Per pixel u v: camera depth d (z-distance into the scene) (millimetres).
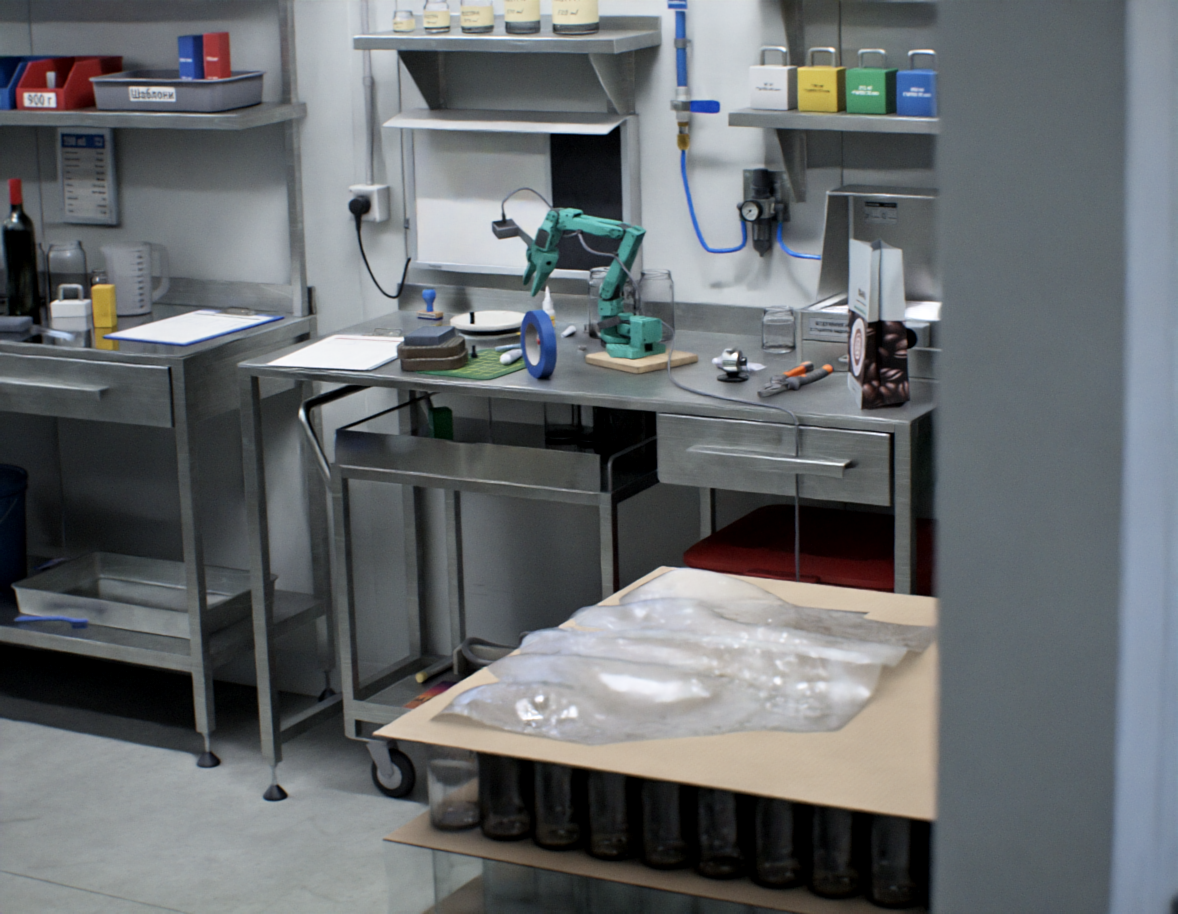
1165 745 1506
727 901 3047
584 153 5312
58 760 5607
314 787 5419
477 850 3216
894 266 4557
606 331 5056
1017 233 1374
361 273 5694
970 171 1379
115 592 5973
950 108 1376
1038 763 1434
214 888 4907
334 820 5235
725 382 4846
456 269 5512
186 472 5404
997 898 1464
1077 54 1337
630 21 5242
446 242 5513
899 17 4983
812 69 4978
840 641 3530
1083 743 1419
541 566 5639
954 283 1397
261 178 5766
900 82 4887
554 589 5636
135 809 5315
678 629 3606
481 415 5627
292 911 4795
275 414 5886
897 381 4596
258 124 5505
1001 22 1352
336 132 5646
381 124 5588
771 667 3435
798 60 5098
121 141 5928
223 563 6050
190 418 5388
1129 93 1328
